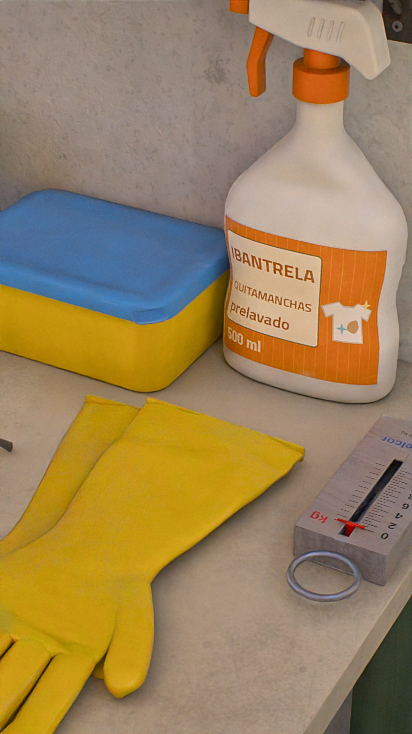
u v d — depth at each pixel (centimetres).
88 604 75.5
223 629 76.0
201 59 96.0
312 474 87.6
